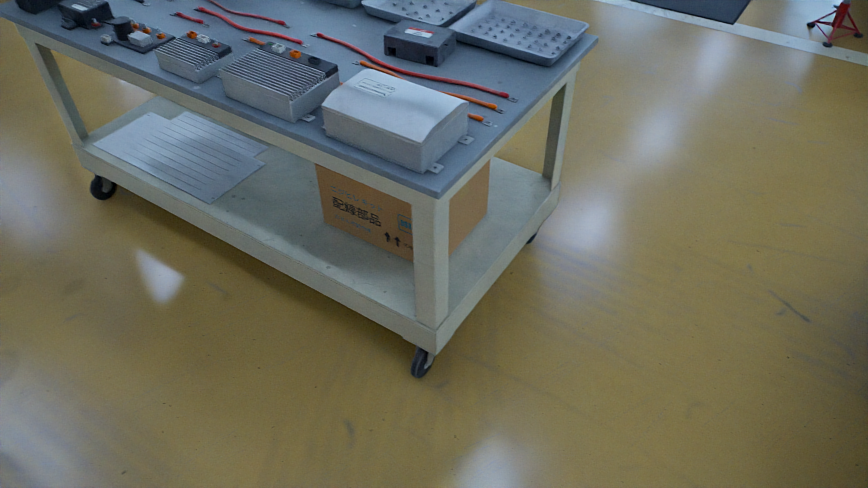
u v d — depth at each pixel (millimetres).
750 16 3504
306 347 1929
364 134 1366
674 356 1894
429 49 1634
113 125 2370
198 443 1706
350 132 1388
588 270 2147
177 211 2125
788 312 2010
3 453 1690
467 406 1779
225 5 1940
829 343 1923
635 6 3603
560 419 1748
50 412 1777
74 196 2449
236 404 1790
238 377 1854
